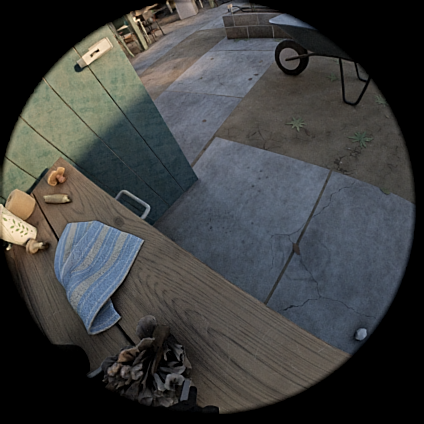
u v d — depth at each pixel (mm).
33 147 571
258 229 1055
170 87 2197
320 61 1622
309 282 854
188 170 1215
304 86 1501
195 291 233
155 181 1074
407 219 807
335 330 724
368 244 838
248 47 2156
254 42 2191
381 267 770
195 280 240
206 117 1678
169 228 1241
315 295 820
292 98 1470
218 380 179
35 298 310
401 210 840
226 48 2316
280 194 1112
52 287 308
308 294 832
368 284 760
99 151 761
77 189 419
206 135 1561
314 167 1123
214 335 203
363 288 761
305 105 1390
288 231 998
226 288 224
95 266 290
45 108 534
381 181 948
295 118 1357
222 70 2027
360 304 736
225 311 212
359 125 1158
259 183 1191
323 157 1136
